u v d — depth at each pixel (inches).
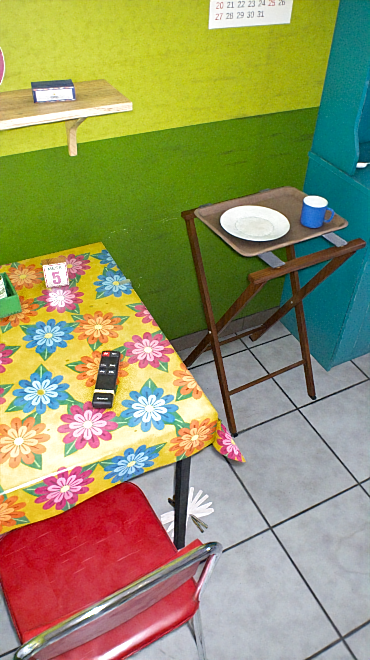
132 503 52.68
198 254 72.21
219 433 48.66
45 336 53.80
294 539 68.82
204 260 83.53
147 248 76.70
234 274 88.83
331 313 85.94
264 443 80.25
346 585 64.40
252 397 87.09
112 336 54.11
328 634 60.07
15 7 49.83
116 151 64.64
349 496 73.79
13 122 48.61
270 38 64.18
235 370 91.59
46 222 66.48
